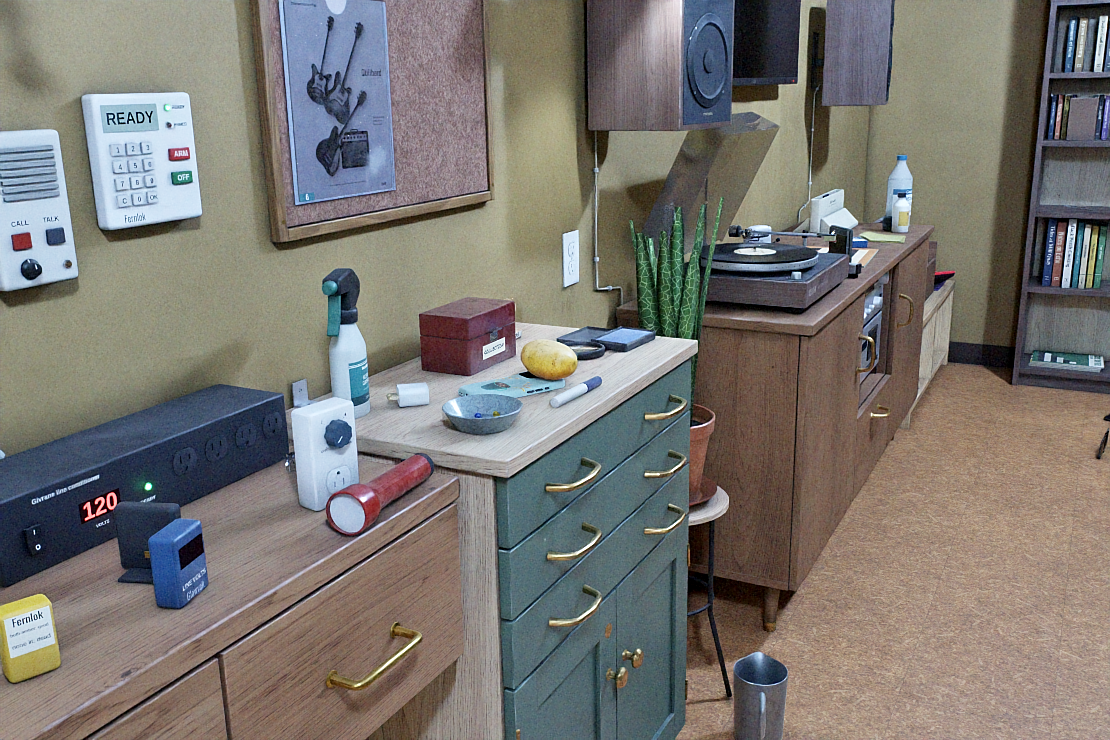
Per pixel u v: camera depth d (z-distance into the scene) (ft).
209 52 4.259
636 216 8.337
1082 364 14.624
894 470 11.755
